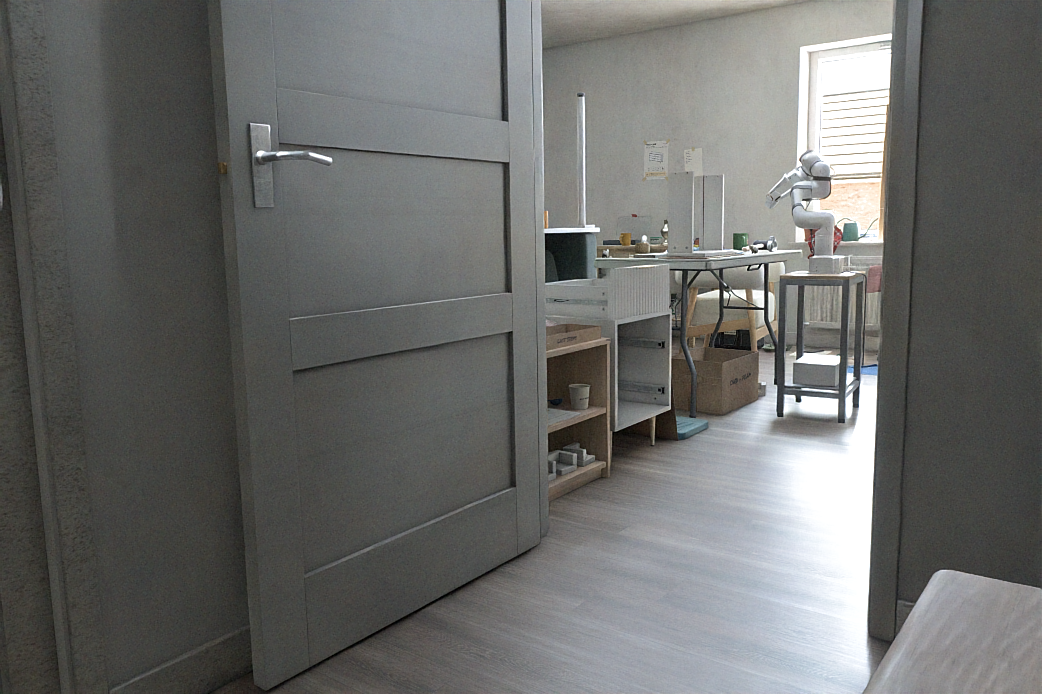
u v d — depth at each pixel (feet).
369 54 5.588
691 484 9.272
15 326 4.359
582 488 9.207
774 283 19.829
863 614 6.117
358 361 5.696
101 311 4.581
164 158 4.813
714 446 10.845
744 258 12.455
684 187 11.759
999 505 5.245
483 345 6.775
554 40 21.957
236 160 4.779
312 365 5.323
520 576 6.908
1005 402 5.154
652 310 10.288
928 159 5.250
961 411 5.312
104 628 4.717
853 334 18.861
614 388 9.673
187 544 5.101
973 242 5.154
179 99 4.863
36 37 4.180
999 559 5.283
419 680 5.340
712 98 20.204
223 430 5.250
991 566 5.316
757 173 19.754
